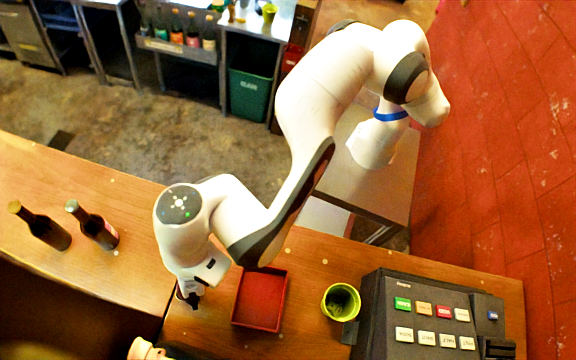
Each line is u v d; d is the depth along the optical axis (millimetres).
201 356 498
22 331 192
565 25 926
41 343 220
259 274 752
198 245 449
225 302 703
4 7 1532
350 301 714
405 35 534
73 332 277
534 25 1129
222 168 1948
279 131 2136
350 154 1071
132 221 760
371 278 725
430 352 551
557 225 830
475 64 1638
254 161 2022
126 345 450
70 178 781
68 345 269
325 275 786
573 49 878
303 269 784
